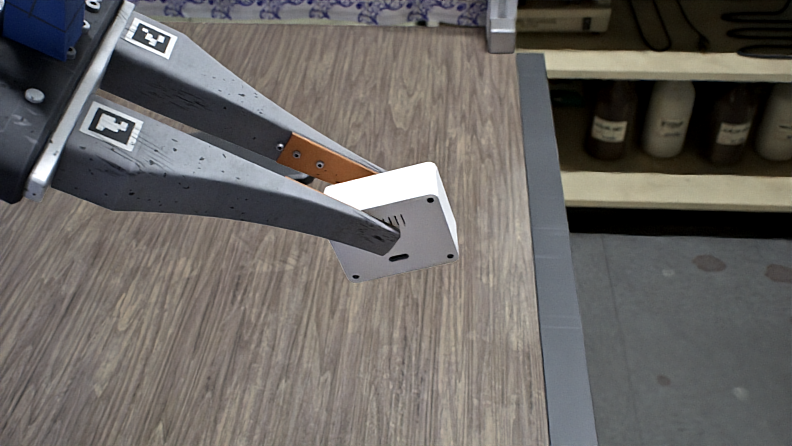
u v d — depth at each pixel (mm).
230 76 339
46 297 598
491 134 747
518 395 524
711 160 1780
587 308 1625
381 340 561
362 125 761
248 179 302
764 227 1800
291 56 862
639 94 2003
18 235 651
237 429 508
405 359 548
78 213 670
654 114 1748
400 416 513
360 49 871
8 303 594
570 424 510
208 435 505
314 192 318
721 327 1581
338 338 563
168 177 283
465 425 508
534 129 757
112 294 599
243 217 312
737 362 1516
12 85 266
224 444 500
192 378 539
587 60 1537
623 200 1694
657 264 1717
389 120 767
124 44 316
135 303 592
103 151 271
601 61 1533
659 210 1786
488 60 849
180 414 517
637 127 1895
